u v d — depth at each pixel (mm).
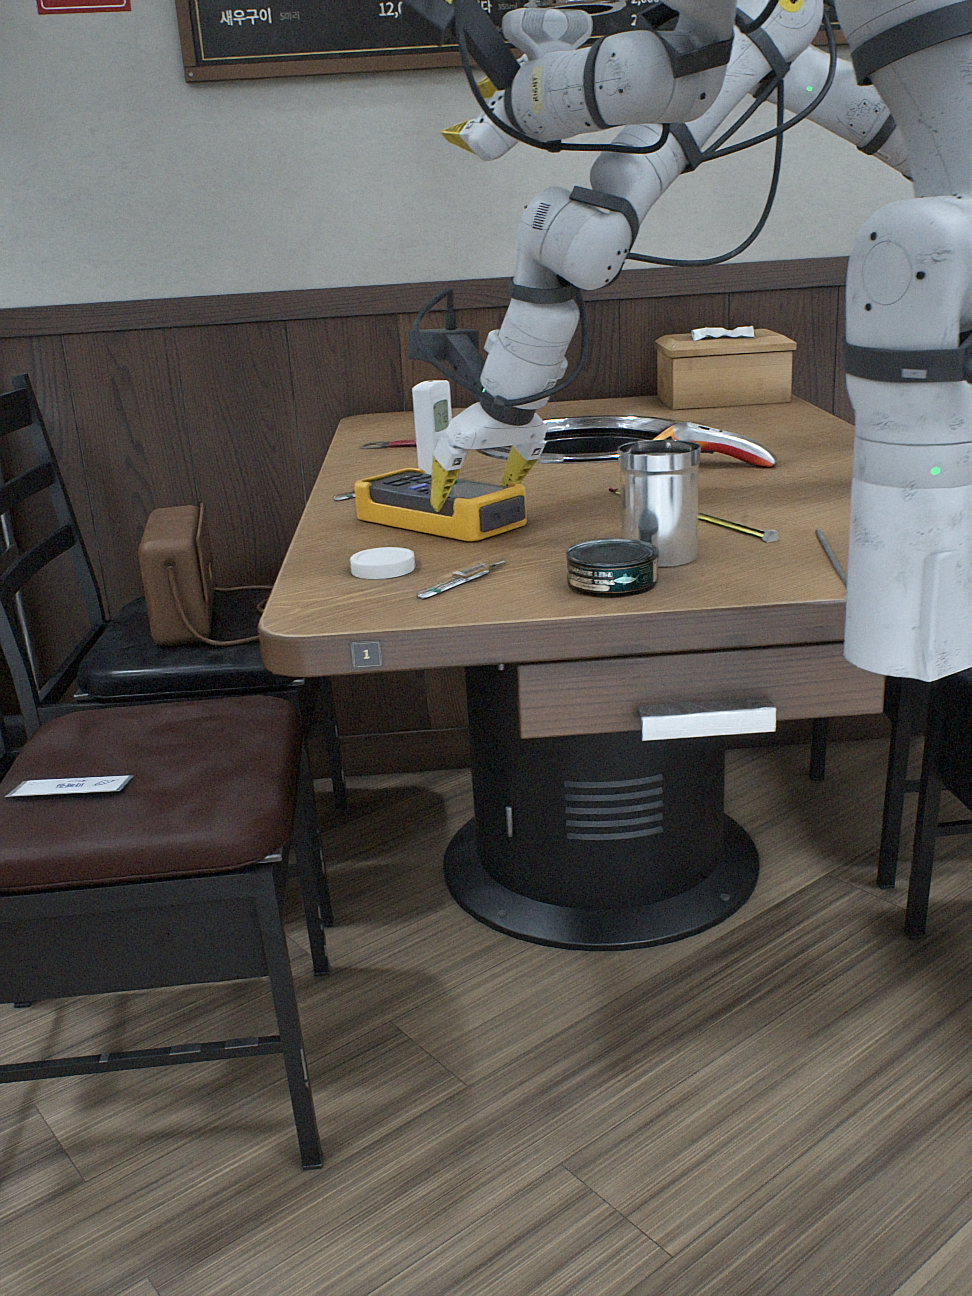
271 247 2084
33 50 1963
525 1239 1326
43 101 1989
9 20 1946
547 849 1852
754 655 1081
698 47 983
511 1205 1372
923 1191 1358
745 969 1762
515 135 1110
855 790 2259
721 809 1955
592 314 2149
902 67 801
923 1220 1320
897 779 1872
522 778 1831
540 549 1263
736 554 1205
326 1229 1355
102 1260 1332
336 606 1120
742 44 1151
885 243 795
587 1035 1643
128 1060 1368
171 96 1995
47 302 2099
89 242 2068
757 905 1917
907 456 830
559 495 1488
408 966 1816
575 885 1860
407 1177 1421
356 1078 1588
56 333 2113
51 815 1343
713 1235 1317
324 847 2171
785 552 1202
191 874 1296
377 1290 1275
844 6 802
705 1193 1373
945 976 1720
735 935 1843
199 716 1586
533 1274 1282
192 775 1421
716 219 2101
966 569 859
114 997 1785
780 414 1926
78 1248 1350
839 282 2143
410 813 2274
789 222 2108
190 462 2208
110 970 1347
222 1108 1549
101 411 2169
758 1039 1615
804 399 2219
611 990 1733
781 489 1451
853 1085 1523
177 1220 1379
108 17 1951
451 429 1257
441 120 2026
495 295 2124
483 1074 1581
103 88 1986
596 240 1107
